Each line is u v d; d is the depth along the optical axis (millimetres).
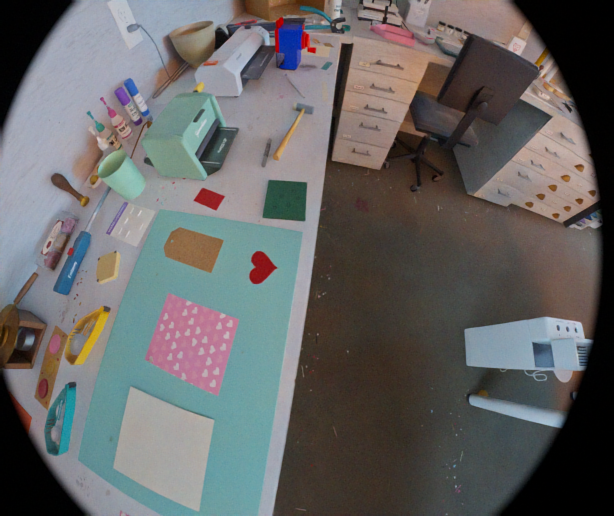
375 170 1370
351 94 919
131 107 401
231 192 339
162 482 172
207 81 428
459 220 1207
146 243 299
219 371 228
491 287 1015
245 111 439
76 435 183
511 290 1001
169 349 237
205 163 329
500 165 982
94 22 277
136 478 170
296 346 243
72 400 196
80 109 317
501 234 1165
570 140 622
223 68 396
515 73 523
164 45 492
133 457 180
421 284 1037
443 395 808
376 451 733
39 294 262
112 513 150
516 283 1018
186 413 206
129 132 412
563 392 722
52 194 300
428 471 677
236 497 172
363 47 720
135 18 367
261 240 300
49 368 213
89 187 352
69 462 167
